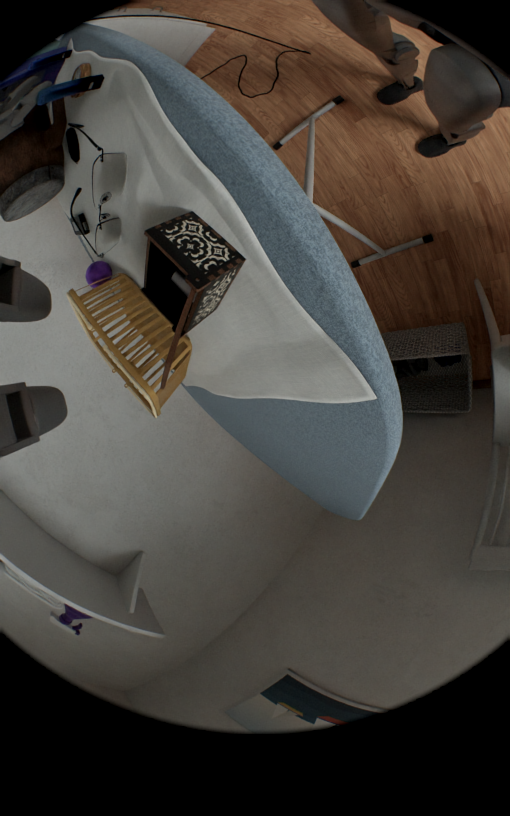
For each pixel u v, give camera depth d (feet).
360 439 0.618
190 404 1.910
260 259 0.426
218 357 0.814
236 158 0.302
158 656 0.894
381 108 1.290
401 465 2.652
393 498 2.329
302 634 1.253
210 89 0.241
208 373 0.973
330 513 2.709
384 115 1.345
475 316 2.220
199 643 1.301
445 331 2.503
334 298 0.395
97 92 0.238
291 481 1.395
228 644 1.323
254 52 1.168
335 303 0.399
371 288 3.109
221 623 1.585
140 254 0.681
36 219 1.101
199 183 0.370
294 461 1.079
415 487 2.243
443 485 1.980
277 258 0.408
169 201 0.452
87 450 1.335
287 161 2.482
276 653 1.070
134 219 0.577
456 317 2.446
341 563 1.962
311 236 0.350
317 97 1.547
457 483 1.854
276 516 2.324
